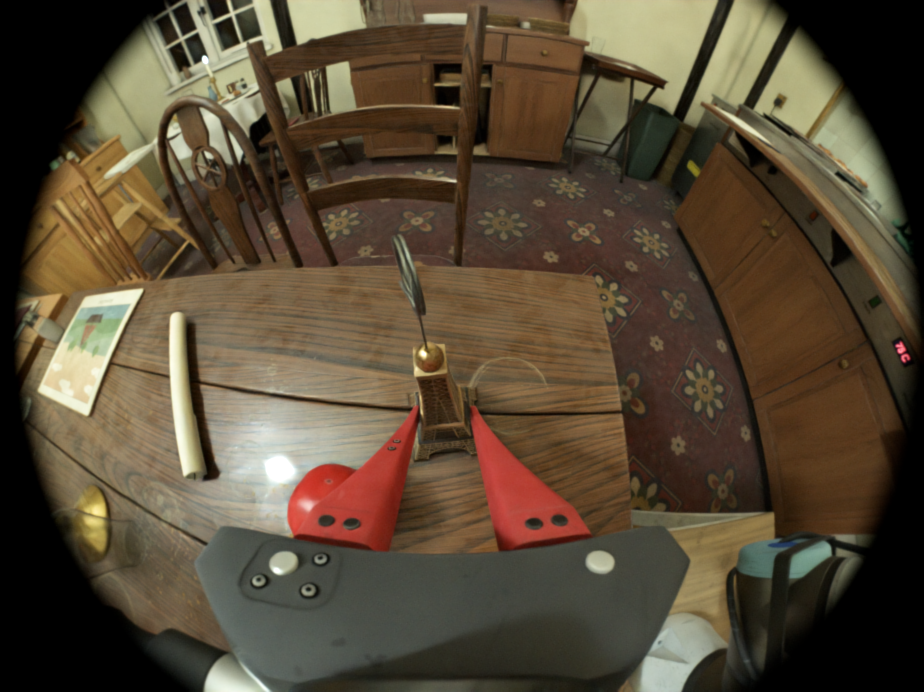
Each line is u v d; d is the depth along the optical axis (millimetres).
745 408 943
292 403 215
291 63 287
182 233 1062
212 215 1551
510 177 1658
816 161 469
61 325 239
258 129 1585
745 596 115
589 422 215
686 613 200
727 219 1005
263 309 260
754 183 792
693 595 214
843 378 456
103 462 154
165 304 263
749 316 920
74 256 841
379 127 415
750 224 864
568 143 1915
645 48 1128
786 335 716
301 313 258
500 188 1586
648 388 999
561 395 226
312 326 251
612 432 210
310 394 219
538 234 1388
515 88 1228
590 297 275
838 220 369
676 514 458
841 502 370
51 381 179
